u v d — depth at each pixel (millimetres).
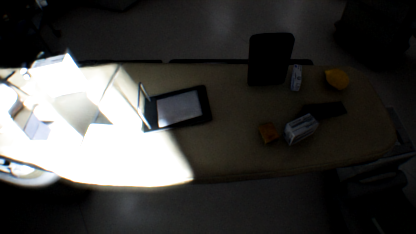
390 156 844
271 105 714
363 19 2004
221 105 713
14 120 608
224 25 2590
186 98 717
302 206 1151
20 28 1848
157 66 848
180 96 722
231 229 1060
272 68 718
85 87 753
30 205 989
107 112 675
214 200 1182
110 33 2460
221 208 1148
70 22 2676
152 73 818
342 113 684
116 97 724
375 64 1981
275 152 590
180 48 2252
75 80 694
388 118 665
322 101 726
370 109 696
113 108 689
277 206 1156
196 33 2460
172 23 2619
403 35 1765
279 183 1262
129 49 2232
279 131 641
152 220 1071
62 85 688
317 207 1141
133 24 2606
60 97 710
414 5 1510
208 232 1044
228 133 636
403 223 735
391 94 1791
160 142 606
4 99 580
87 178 517
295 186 1244
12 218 878
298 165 563
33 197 1035
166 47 2263
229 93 752
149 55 2162
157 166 550
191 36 2415
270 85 781
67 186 965
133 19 2697
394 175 921
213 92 755
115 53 2180
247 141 616
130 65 849
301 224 1072
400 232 691
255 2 3054
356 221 817
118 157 561
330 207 1135
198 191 1219
